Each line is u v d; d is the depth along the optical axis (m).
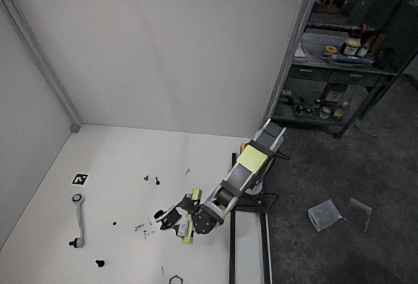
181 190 1.071
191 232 0.696
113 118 1.257
